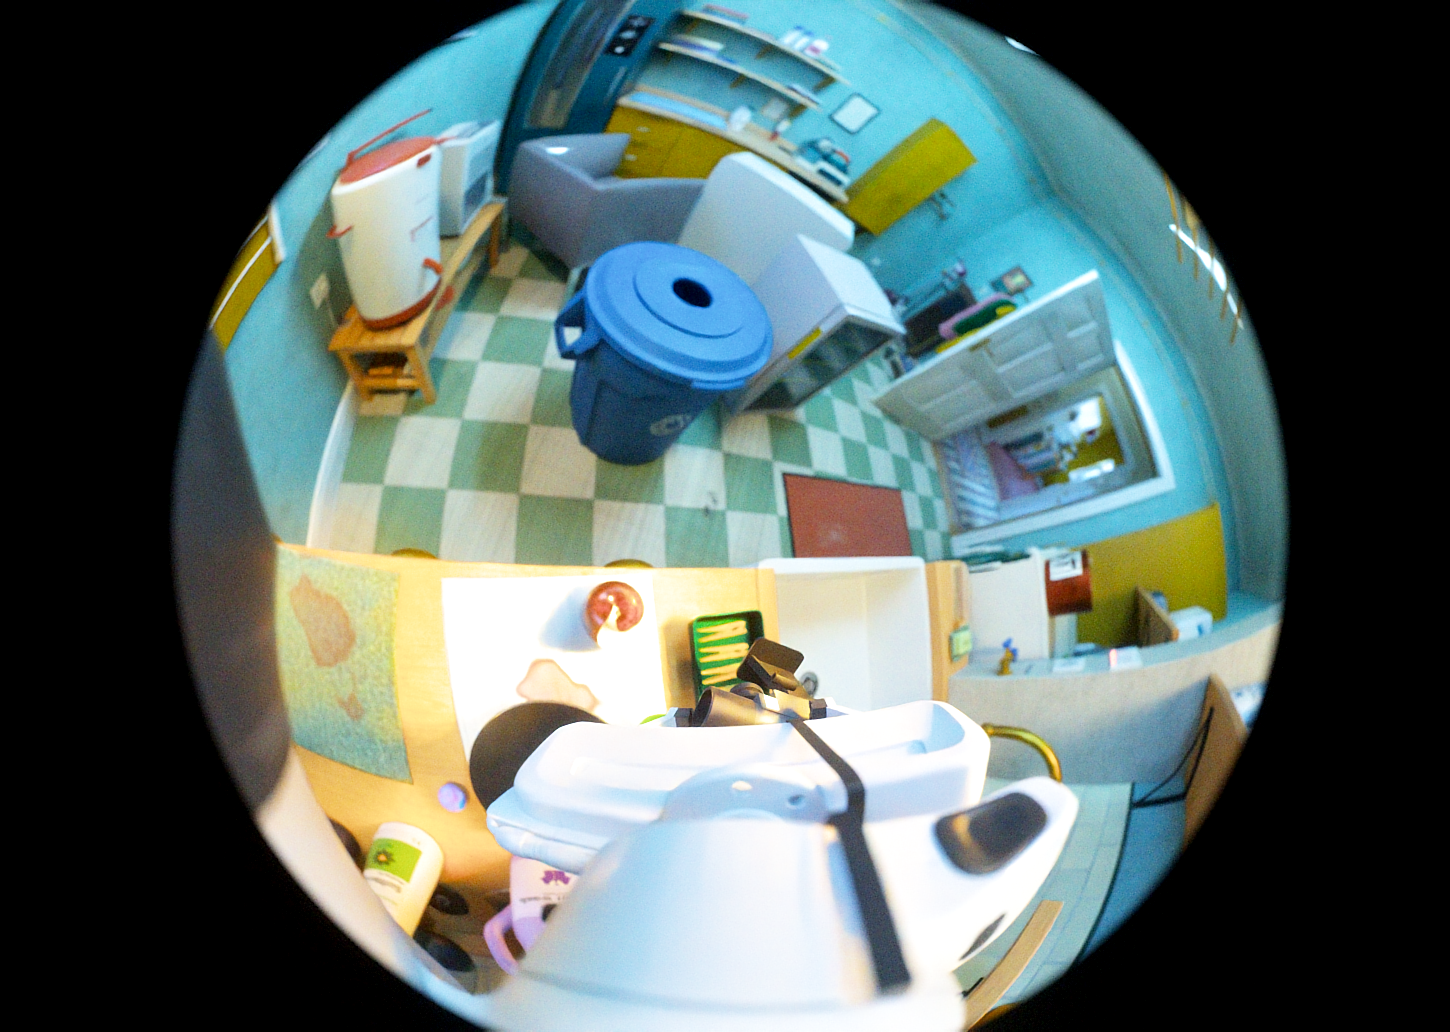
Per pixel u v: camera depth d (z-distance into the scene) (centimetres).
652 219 115.2
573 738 13.4
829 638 90.0
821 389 173.1
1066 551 119.2
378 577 25.7
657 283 75.4
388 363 79.2
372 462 83.5
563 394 131.4
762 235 142.7
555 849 6.8
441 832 20.2
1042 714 49.5
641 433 110.9
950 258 245.2
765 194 119.6
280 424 33.2
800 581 88.7
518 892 17.0
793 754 11.7
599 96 72.4
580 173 74.6
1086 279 83.6
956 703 71.3
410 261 47.5
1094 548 119.1
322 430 57.7
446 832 20.6
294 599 17.1
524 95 52.4
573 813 8.2
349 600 22.7
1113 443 450.9
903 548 225.9
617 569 42.1
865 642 97.0
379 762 19.0
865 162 159.1
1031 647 69.6
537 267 134.1
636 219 108.2
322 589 20.4
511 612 34.2
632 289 72.2
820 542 184.4
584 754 12.0
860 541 202.1
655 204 105.8
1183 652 20.8
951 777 7.5
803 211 123.5
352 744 17.4
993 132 79.8
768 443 182.4
